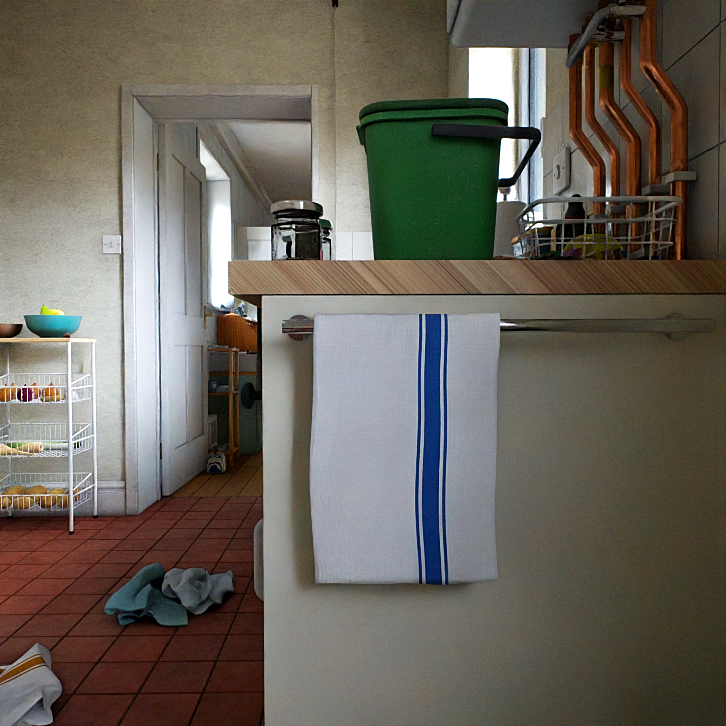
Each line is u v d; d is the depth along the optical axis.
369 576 0.698
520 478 0.772
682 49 0.904
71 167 3.061
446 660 0.776
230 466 4.340
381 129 0.802
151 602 1.955
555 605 0.776
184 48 3.056
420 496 0.701
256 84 3.065
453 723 0.778
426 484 0.700
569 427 0.771
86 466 3.098
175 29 3.053
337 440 0.697
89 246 3.072
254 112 3.263
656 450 0.773
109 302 3.080
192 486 3.733
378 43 3.069
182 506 3.265
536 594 0.775
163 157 3.425
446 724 0.778
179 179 3.717
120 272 3.077
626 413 0.772
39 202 3.063
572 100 1.142
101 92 3.055
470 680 0.777
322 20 3.062
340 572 0.701
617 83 1.123
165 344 3.450
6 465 3.092
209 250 5.999
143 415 3.181
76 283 3.075
